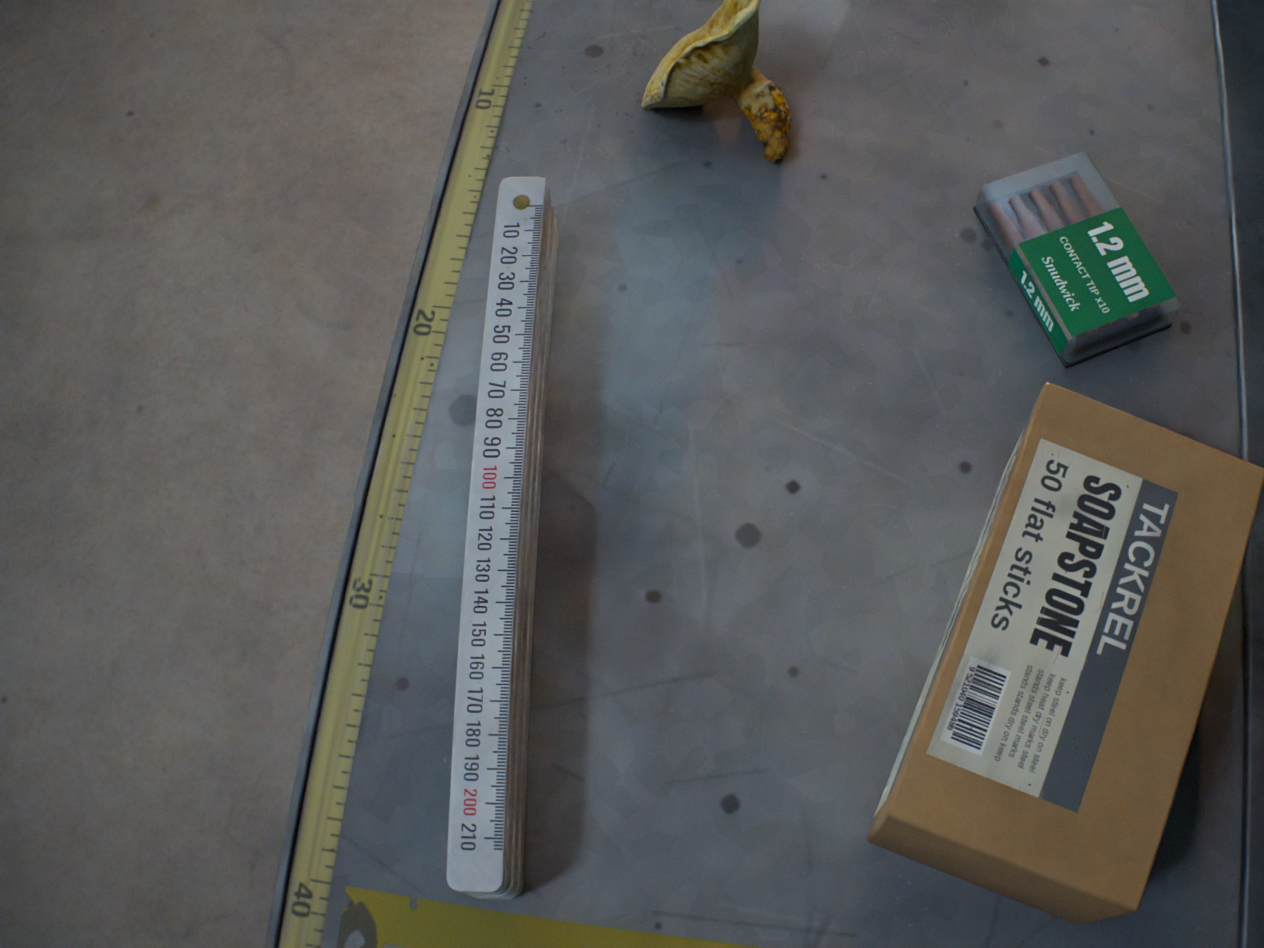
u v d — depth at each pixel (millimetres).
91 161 1562
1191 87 496
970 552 421
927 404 440
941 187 473
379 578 411
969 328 452
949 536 423
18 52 1634
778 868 383
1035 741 336
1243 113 485
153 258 1507
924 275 459
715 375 442
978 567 355
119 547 1369
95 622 1335
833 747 397
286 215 1533
